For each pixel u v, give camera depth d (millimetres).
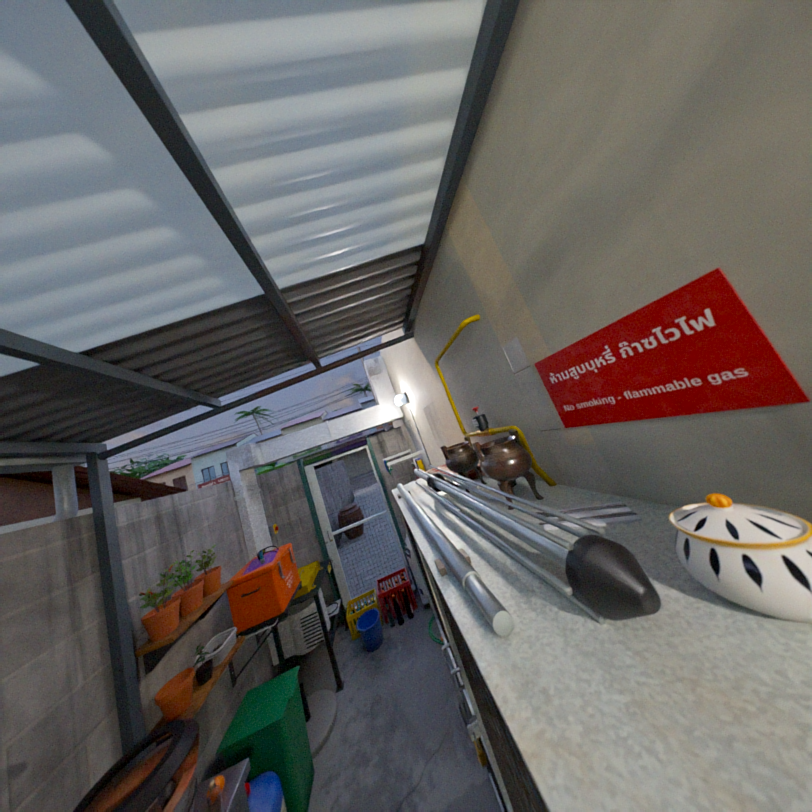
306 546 2801
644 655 227
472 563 459
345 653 2258
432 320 1150
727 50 245
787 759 151
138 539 1277
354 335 1340
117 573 1090
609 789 163
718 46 249
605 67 331
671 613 254
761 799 141
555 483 676
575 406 546
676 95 283
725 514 248
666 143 302
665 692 198
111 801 803
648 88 301
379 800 1244
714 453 351
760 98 237
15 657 789
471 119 529
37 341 599
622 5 300
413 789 1240
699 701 187
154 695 1123
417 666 1884
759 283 270
